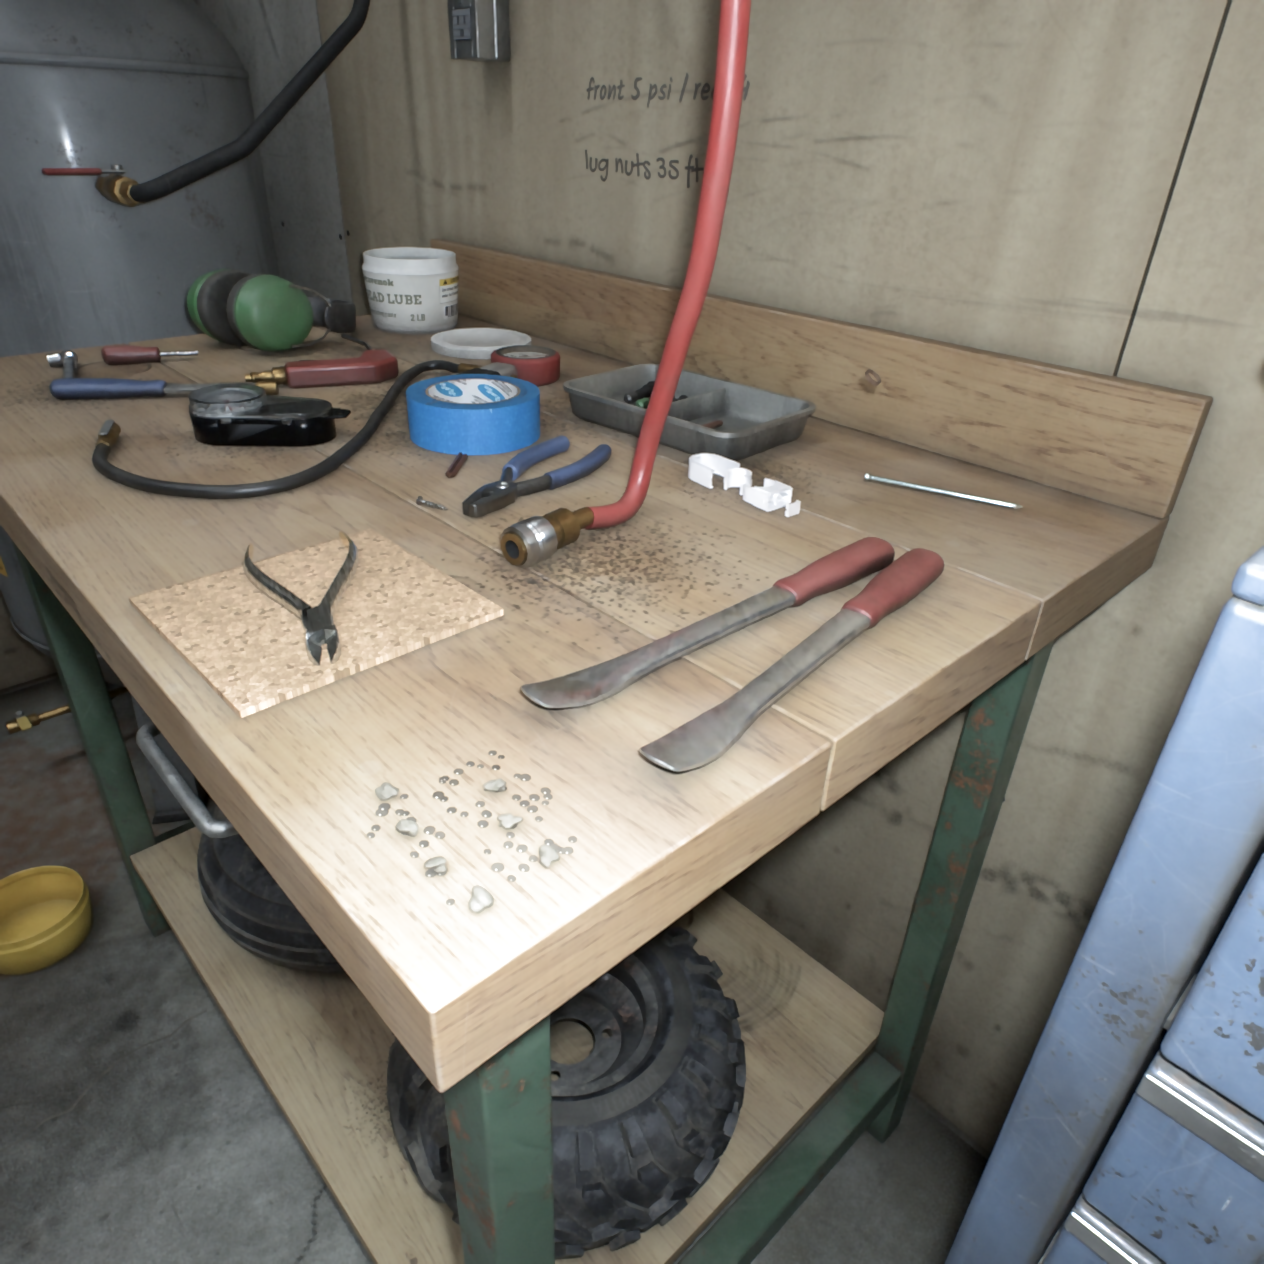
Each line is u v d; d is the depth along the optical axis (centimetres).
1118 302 65.0
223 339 100.2
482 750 39.3
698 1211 83.0
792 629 49.7
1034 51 63.7
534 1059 41.3
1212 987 24.6
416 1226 81.0
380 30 118.8
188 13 115.0
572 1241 73.3
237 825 40.0
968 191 70.2
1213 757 23.8
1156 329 63.8
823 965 114.6
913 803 94.8
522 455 69.6
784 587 51.3
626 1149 74.1
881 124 73.5
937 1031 103.3
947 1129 107.0
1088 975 28.9
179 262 117.9
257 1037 96.8
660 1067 79.2
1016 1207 34.8
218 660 44.1
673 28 85.2
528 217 109.3
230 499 63.2
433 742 39.7
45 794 152.6
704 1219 82.4
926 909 87.6
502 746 39.6
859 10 71.8
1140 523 65.3
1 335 113.3
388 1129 88.6
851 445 78.9
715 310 90.3
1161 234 61.7
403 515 61.8
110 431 71.5
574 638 48.1
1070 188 64.9
